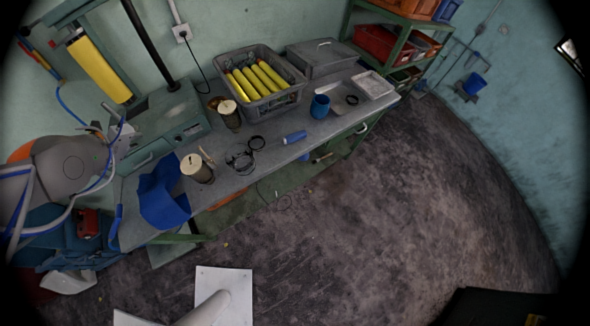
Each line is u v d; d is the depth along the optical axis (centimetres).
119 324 27.2
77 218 57.1
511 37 84.1
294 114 66.5
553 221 83.4
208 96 70.7
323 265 106.3
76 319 54.3
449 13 75.3
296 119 65.2
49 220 42.7
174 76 65.5
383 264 105.9
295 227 119.4
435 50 106.2
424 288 94.0
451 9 71.7
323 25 87.6
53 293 53.1
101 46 29.5
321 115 61.1
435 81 206.0
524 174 123.4
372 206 128.9
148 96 57.2
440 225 119.6
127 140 33.2
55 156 13.1
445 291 90.3
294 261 107.3
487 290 62.9
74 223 59.4
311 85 76.7
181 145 57.1
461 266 99.2
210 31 59.2
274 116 64.9
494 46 107.6
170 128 48.8
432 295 90.3
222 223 101.3
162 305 82.4
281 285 98.8
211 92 72.2
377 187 137.5
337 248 112.4
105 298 73.7
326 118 66.2
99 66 31.6
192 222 116.2
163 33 48.1
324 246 113.0
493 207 126.1
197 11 49.3
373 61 91.2
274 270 103.7
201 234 96.7
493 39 104.4
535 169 106.8
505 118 131.6
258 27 69.8
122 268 89.9
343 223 121.8
